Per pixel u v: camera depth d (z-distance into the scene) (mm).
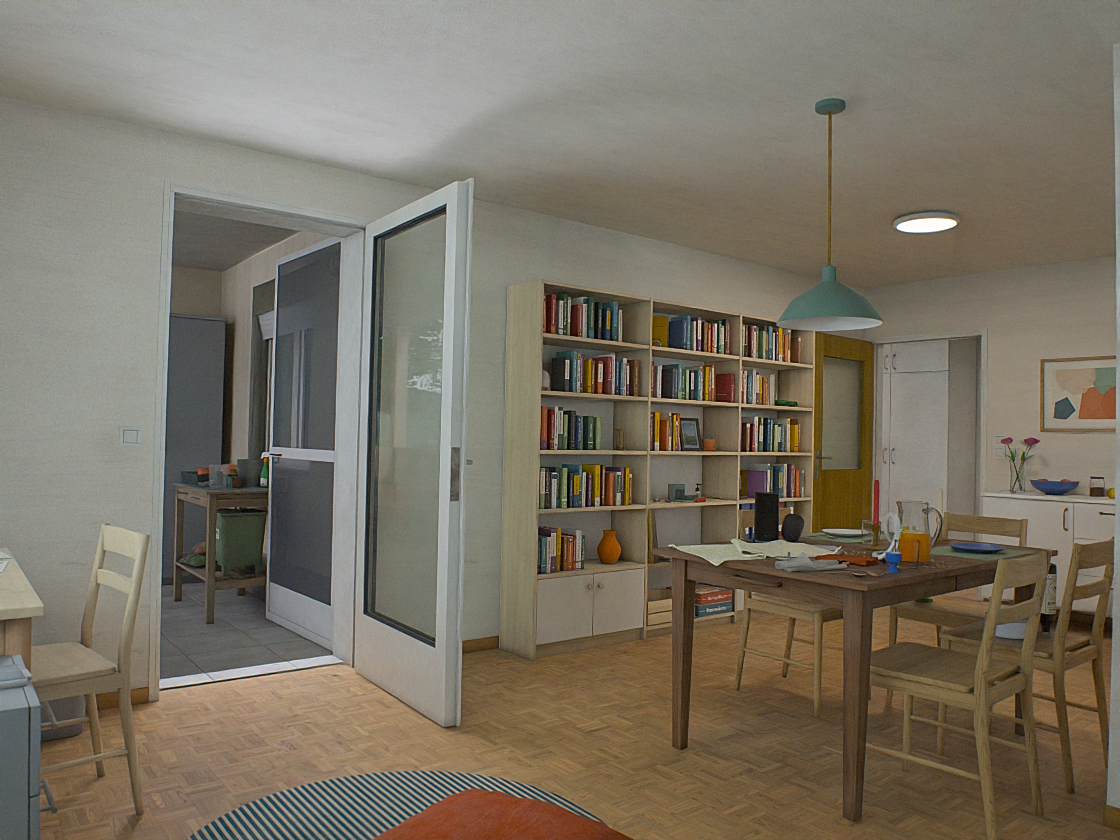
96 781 2637
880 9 2375
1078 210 4322
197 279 6524
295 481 4751
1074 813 2547
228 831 2330
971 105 3031
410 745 3056
